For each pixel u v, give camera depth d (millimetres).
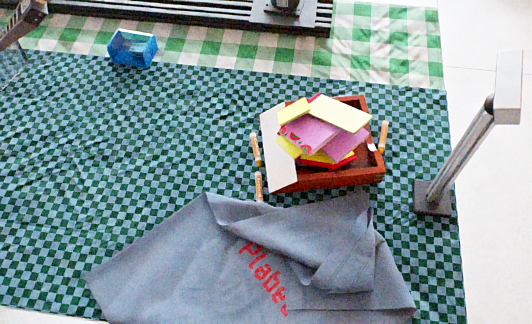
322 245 682
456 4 2113
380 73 889
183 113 841
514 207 1555
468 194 1584
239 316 642
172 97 862
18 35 529
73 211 737
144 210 736
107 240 709
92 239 711
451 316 640
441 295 656
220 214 721
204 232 712
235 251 694
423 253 690
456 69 1897
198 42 942
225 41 943
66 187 761
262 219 711
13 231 720
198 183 761
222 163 782
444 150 789
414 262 683
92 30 966
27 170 780
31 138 816
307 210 719
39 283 675
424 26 957
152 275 676
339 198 740
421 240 701
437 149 790
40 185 764
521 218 1533
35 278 679
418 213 722
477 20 2053
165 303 653
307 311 645
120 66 907
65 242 709
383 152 789
